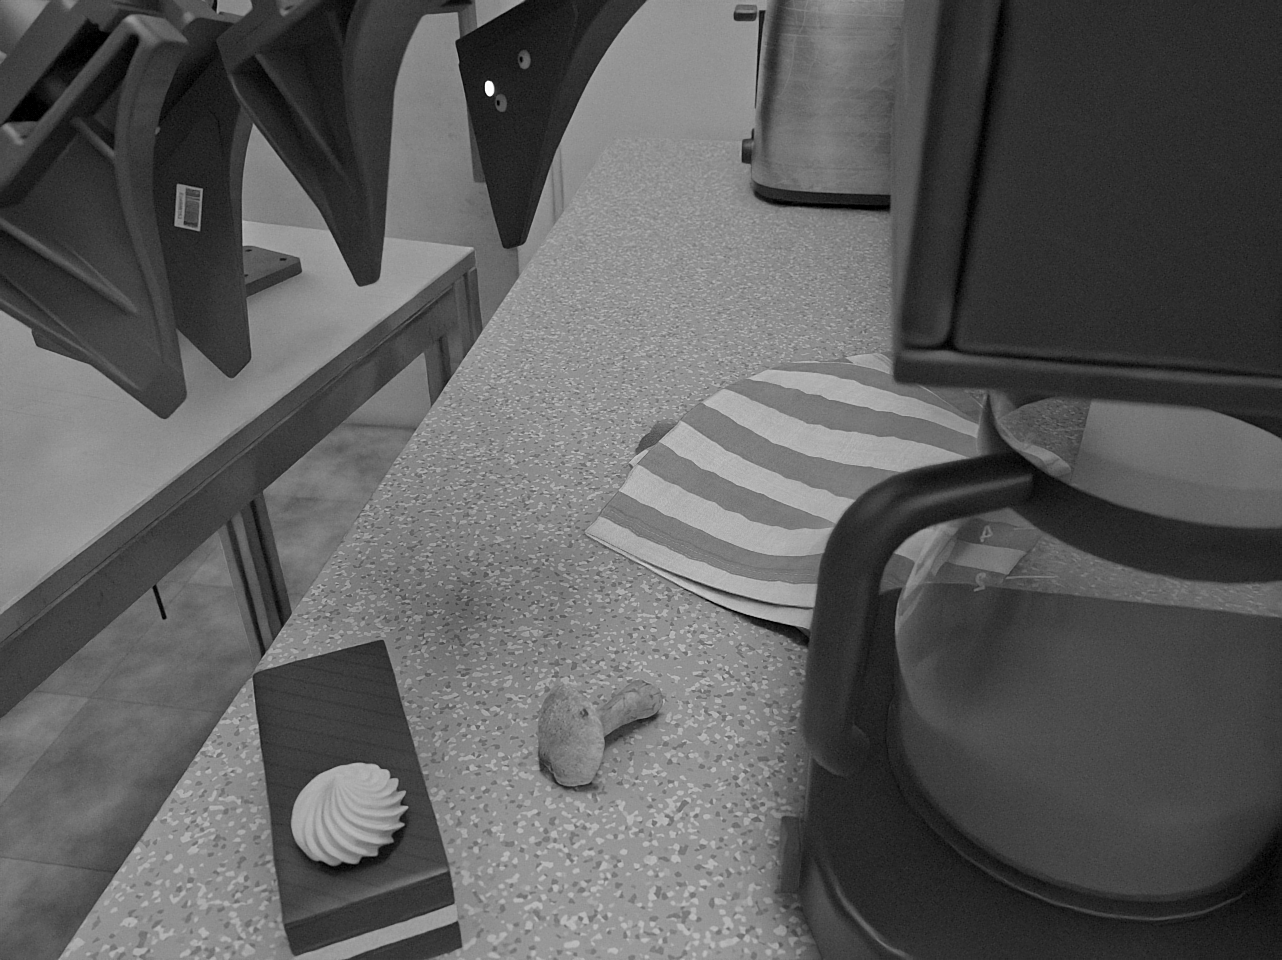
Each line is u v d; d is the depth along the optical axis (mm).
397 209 2205
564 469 619
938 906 329
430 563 544
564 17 352
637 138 1216
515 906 376
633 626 502
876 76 934
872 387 637
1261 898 330
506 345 760
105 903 378
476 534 565
